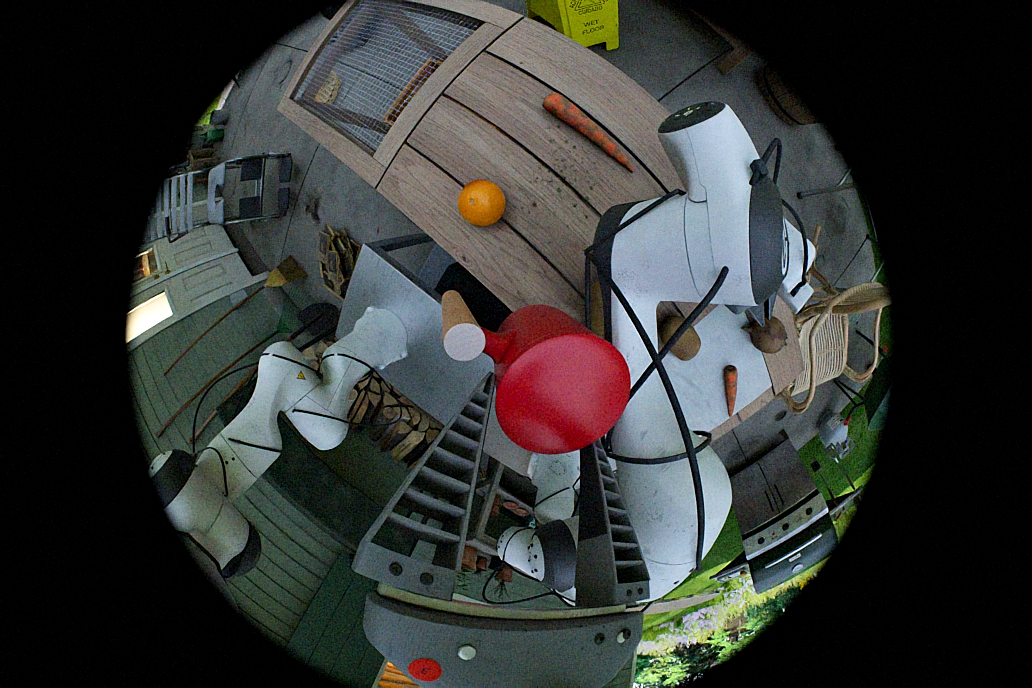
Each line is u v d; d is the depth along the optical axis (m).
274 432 0.311
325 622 0.523
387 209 1.227
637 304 0.215
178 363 0.711
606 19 0.402
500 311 1.022
